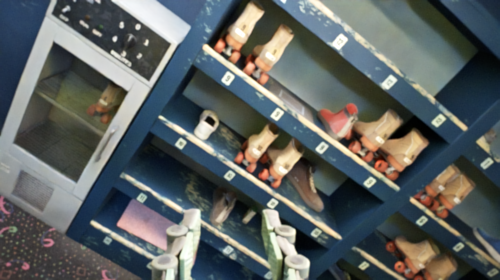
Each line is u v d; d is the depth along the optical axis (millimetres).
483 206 1914
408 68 1621
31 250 1588
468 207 1926
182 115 1589
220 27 1419
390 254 1879
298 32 1595
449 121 1320
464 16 1150
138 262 1809
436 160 1393
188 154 1492
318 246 1753
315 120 1538
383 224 2028
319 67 1657
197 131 1504
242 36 1274
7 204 1684
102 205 1739
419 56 1593
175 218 1656
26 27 1707
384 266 1677
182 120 1549
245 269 2184
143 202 1630
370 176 1457
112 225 1800
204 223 1664
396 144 1516
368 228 1572
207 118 1698
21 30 1717
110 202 1912
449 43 1553
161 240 1925
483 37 1173
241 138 1821
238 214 1926
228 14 1384
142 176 1664
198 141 1463
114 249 1783
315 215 1659
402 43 1575
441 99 1597
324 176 1922
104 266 1778
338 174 1908
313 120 1511
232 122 1827
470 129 1321
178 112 1587
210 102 1787
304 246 1875
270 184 1597
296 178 1761
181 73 1329
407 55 1596
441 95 1616
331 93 1708
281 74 1688
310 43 1611
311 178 1734
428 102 1295
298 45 1620
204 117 1564
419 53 1587
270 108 1362
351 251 1646
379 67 1255
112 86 1469
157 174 1748
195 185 1880
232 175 1519
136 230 1869
